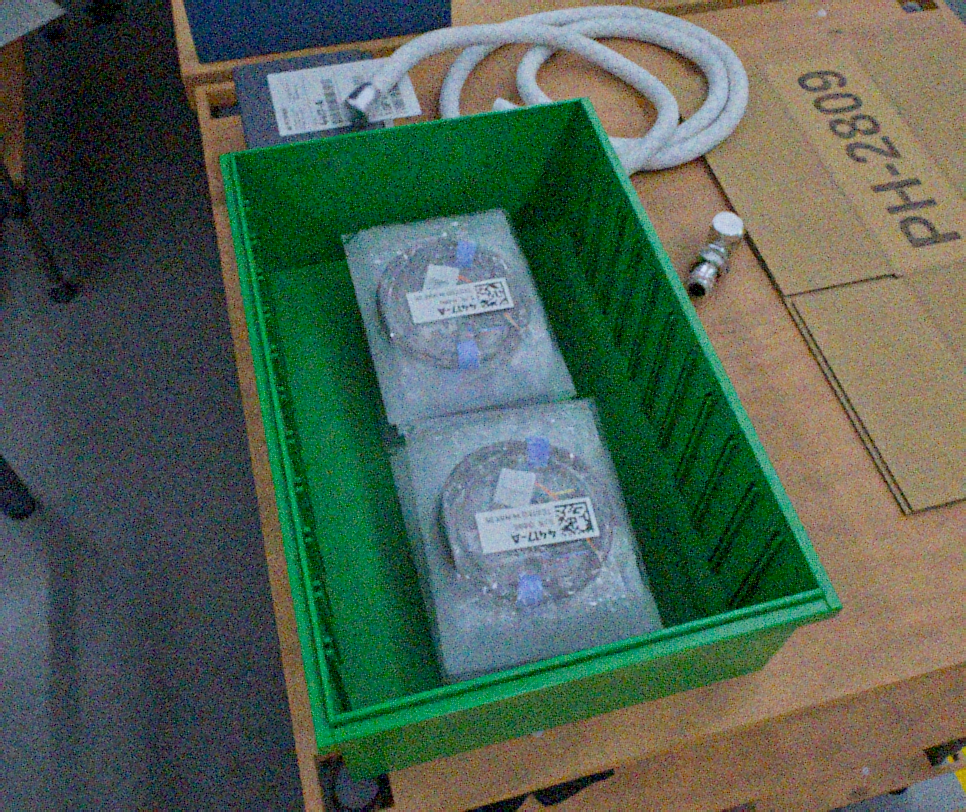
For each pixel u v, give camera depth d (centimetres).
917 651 60.2
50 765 135.6
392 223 75.0
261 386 55.6
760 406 70.3
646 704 57.9
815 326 73.8
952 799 136.4
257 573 152.7
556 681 46.4
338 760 57.3
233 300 74.6
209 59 90.2
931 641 60.6
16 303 182.0
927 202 81.8
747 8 98.0
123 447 165.0
